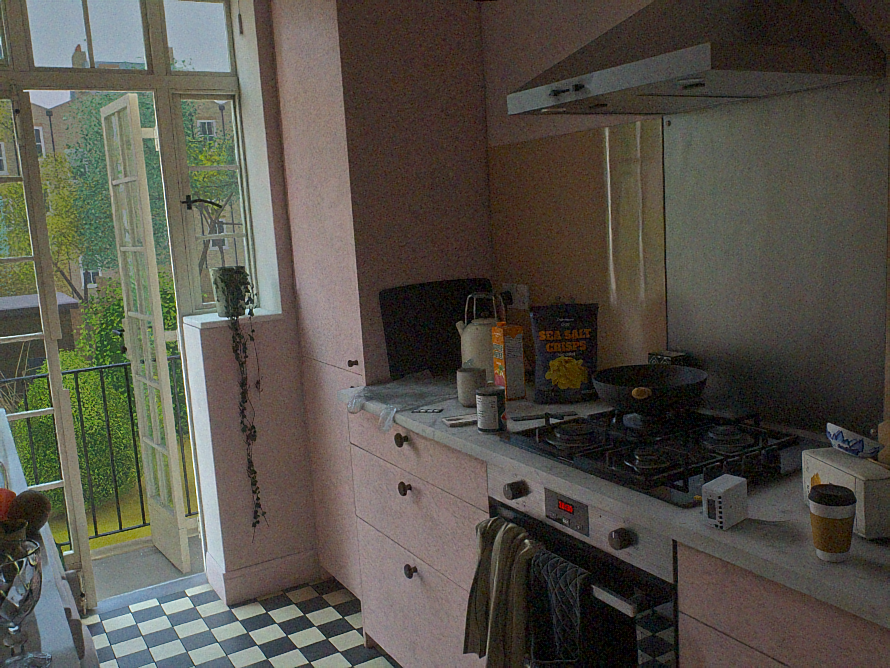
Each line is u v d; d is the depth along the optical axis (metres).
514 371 2.378
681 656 1.482
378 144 2.668
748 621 1.337
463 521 2.109
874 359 1.749
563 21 2.460
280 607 3.141
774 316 1.951
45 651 1.120
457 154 2.822
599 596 1.574
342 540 3.101
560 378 2.306
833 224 1.790
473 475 2.035
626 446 1.713
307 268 3.049
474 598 1.869
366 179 2.659
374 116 2.651
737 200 1.999
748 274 2.000
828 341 1.837
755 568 1.282
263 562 3.247
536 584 1.731
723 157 2.019
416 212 2.763
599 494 1.588
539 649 1.759
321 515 3.265
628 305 2.370
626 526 1.560
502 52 2.740
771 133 1.894
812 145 1.809
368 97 2.634
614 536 1.552
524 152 2.699
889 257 1.689
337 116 2.649
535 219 2.695
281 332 3.196
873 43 1.652
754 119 1.928
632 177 2.290
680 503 1.491
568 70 1.783
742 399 2.064
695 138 2.086
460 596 2.175
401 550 2.458
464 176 2.845
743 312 2.027
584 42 2.394
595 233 2.452
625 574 1.580
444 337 2.827
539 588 1.730
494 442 1.978
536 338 2.313
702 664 1.439
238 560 3.198
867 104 1.690
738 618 1.354
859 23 1.685
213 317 3.155
